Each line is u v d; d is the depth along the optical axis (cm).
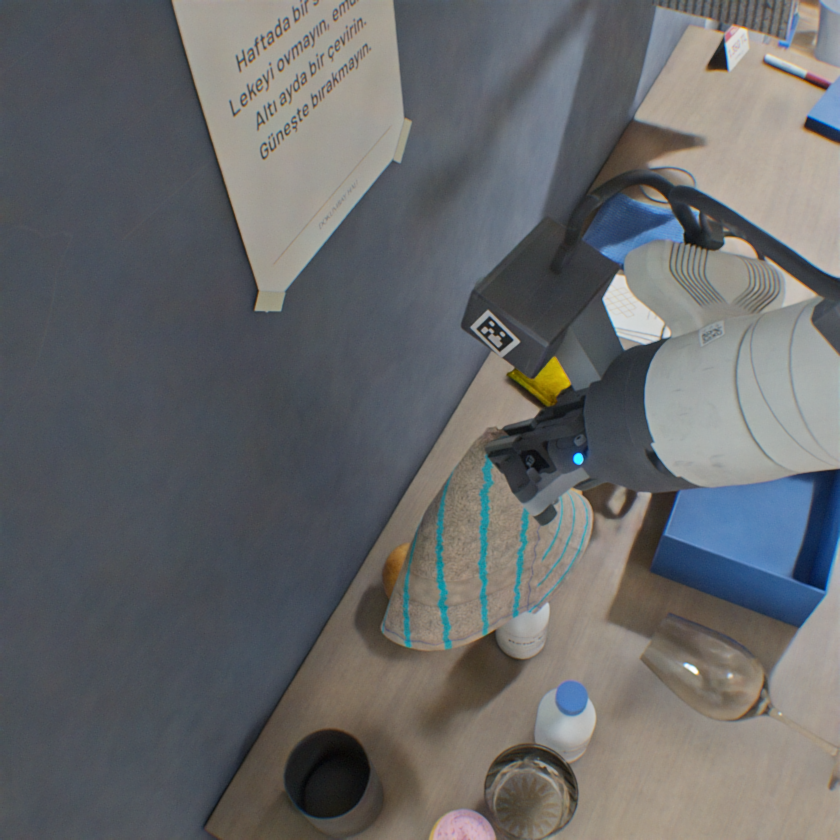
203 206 49.6
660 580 94.6
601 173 135.0
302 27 51.4
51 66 35.7
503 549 62.3
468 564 62.1
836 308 28.8
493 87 83.3
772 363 32.4
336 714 88.1
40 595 48.5
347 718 87.8
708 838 78.8
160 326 50.0
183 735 72.0
